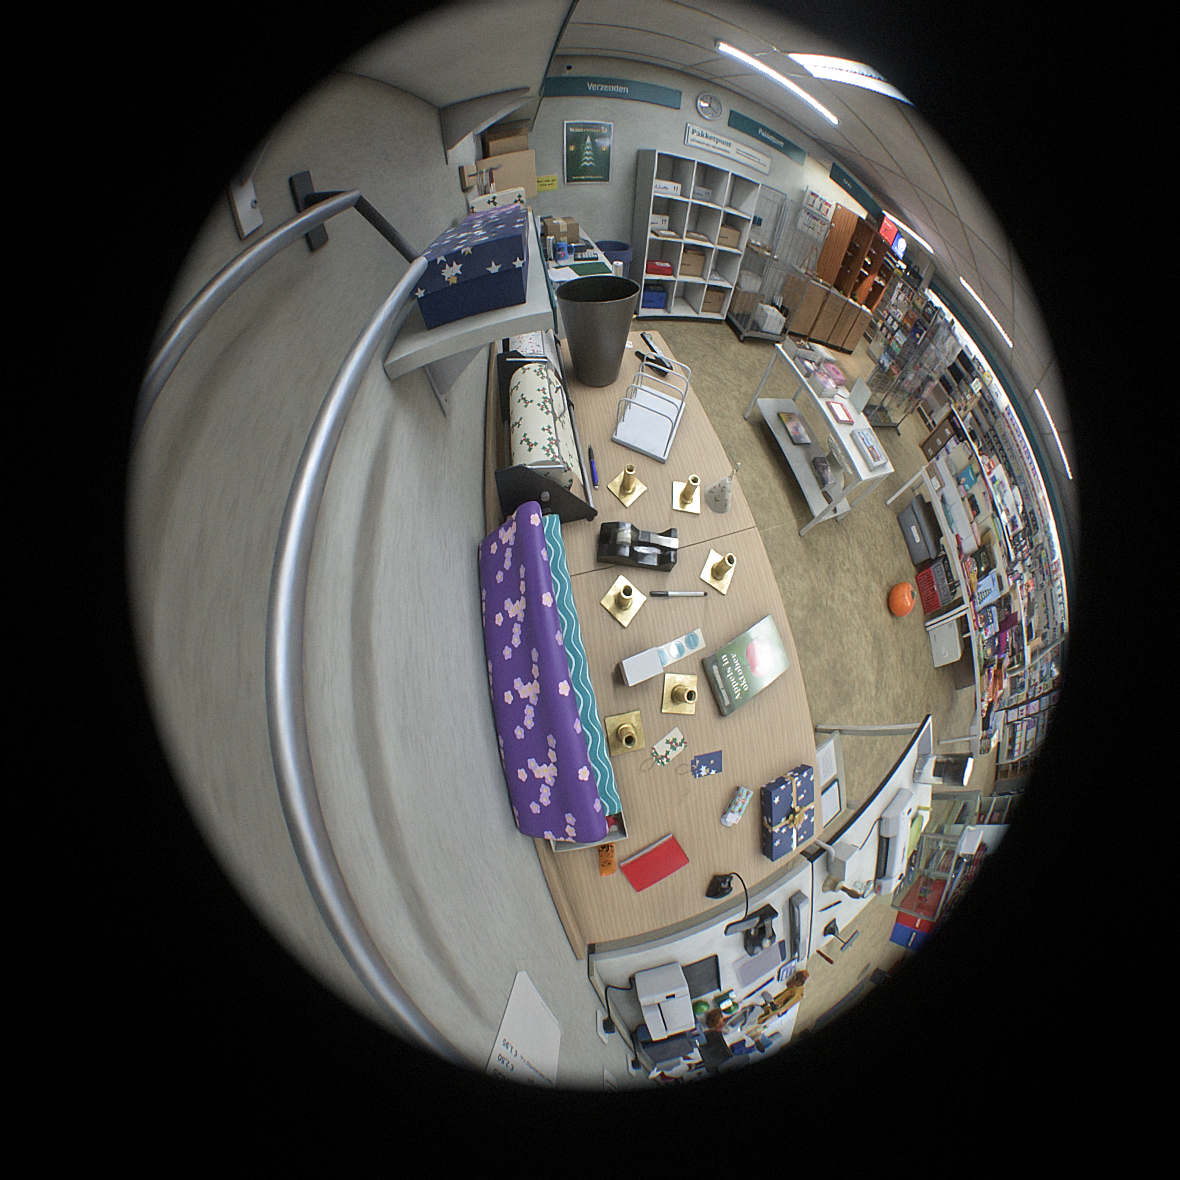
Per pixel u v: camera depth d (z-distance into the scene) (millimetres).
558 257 1415
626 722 542
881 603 1536
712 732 534
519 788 355
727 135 1080
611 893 369
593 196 1728
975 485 896
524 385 634
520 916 200
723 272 2415
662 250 2313
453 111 179
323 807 65
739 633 623
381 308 109
